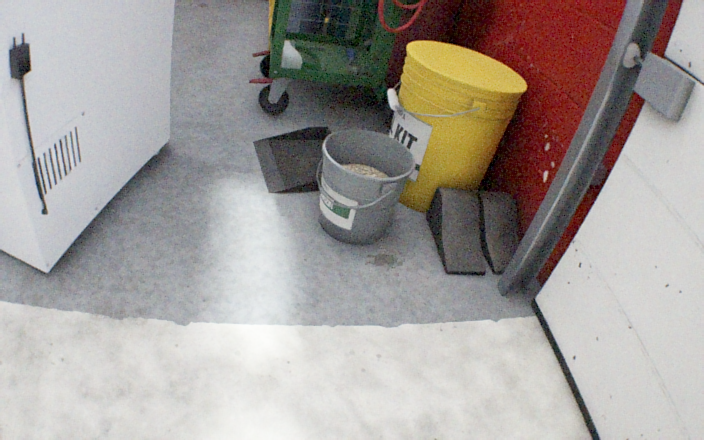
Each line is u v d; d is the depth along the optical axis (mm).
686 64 531
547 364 819
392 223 1085
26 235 657
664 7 551
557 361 829
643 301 627
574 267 819
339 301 862
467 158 1031
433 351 806
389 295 899
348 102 1580
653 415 550
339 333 801
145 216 928
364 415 676
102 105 776
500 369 794
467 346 828
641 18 594
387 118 1358
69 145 701
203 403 631
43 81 571
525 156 1098
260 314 798
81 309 700
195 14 2205
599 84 668
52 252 717
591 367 730
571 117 917
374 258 977
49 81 587
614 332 686
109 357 644
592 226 775
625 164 691
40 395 542
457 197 1047
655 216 617
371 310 859
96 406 567
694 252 527
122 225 890
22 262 734
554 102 977
